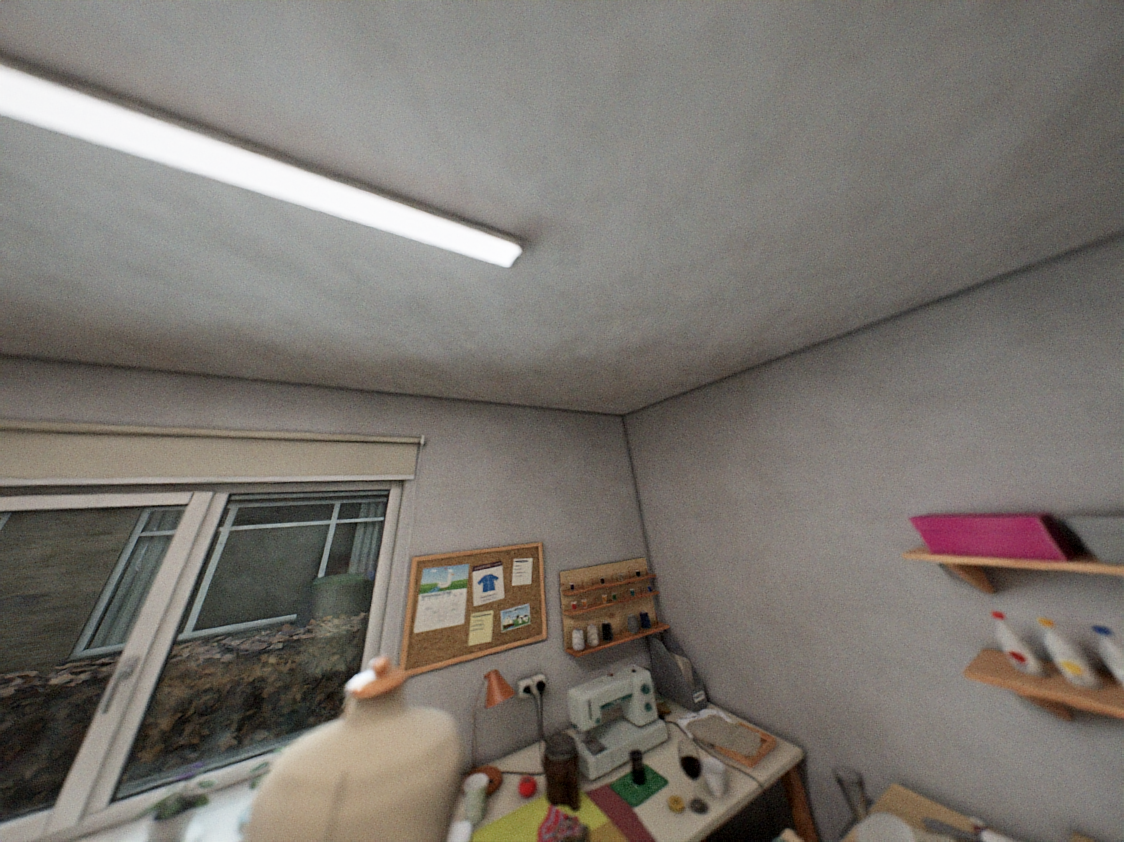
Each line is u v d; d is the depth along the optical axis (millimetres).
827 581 1412
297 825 527
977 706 1042
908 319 1353
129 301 1019
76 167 638
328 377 1653
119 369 1409
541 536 1939
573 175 713
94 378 1361
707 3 476
